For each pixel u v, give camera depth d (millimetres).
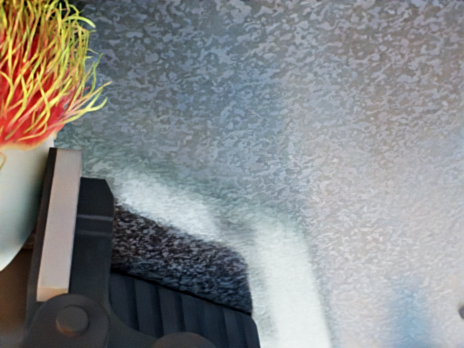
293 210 275
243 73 207
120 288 286
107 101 208
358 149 248
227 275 313
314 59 206
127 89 205
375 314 377
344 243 304
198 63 200
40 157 154
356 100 225
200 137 229
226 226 277
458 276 352
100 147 225
